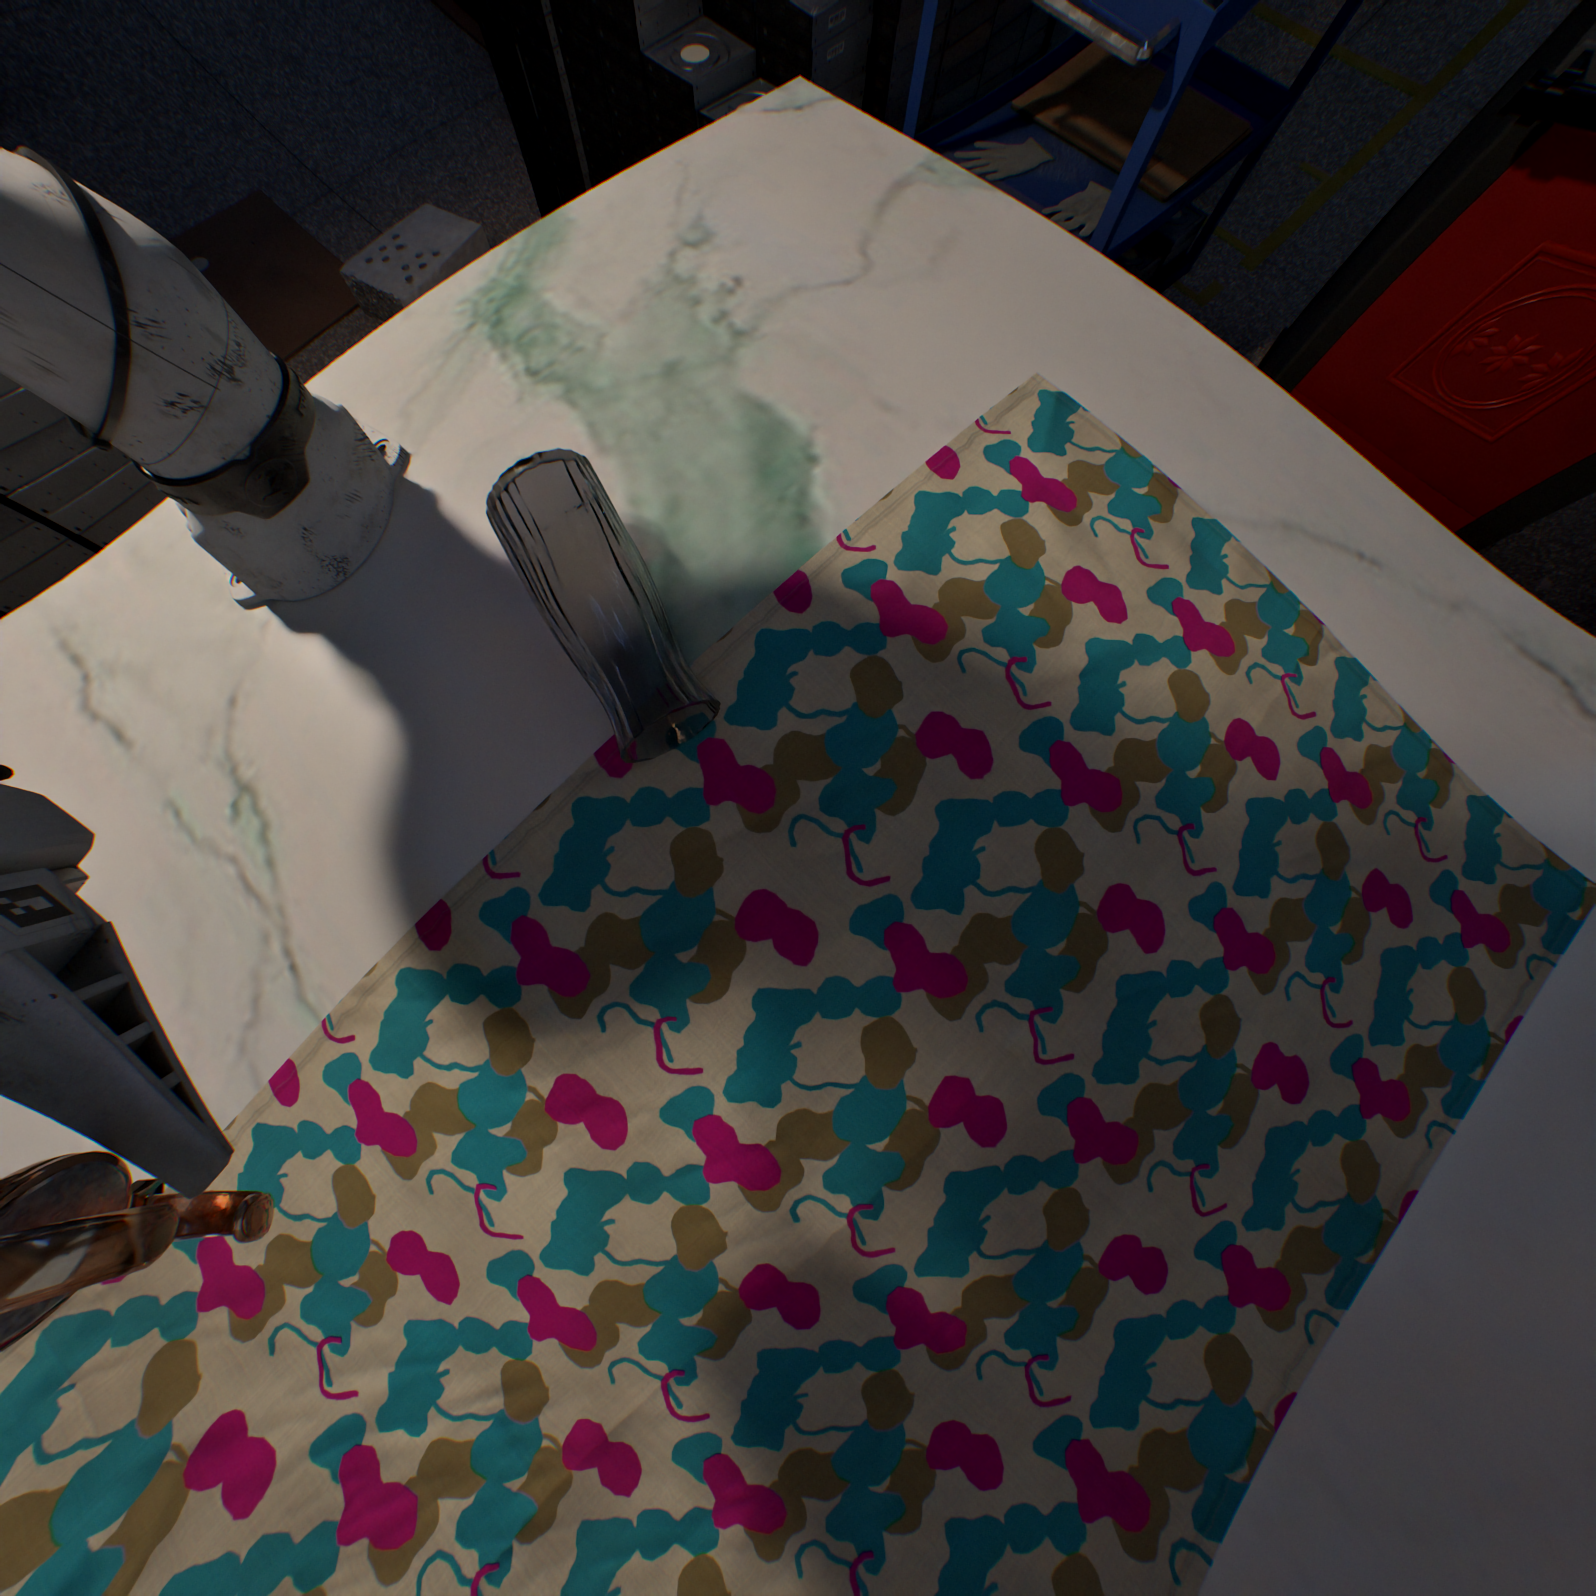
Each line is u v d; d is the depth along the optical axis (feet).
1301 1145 1.340
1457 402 3.246
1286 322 5.794
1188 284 5.853
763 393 1.750
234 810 1.469
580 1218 1.294
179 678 1.544
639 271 1.868
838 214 1.950
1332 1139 1.342
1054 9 2.713
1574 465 3.167
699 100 3.538
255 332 5.490
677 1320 1.249
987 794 1.513
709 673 1.562
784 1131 1.349
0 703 1.519
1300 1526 1.174
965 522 1.666
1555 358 2.943
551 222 1.934
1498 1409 1.231
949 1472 1.178
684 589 1.610
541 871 1.456
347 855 1.454
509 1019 1.385
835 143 2.056
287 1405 1.176
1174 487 1.719
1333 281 4.681
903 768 1.522
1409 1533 1.181
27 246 0.868
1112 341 1.847
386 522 1.640
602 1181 1.315
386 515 1.637
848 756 1.525
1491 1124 1.355
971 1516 1.159
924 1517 1.157
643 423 1.722
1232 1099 1.366
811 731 1.536
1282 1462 1.194
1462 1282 1.278
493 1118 1.336
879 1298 1.269
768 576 1.622
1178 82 2.764
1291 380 3.743
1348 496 1.752
